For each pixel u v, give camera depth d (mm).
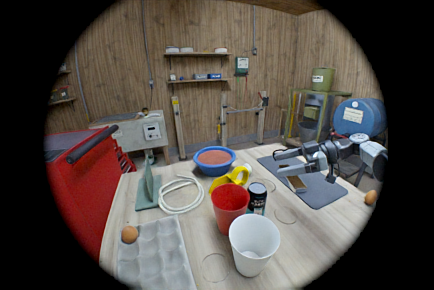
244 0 1983
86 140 680
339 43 1884
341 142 304
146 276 269
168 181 609
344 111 1476
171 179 621
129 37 1782
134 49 1858
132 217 440
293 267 292
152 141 1750
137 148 1718
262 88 2725
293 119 3093
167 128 2402
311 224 393
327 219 400
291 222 407
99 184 753
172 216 419
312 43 2320
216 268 306
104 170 815
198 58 2180
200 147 2727
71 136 776
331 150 295
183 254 319
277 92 2867
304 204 465
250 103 2752
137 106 2135
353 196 468
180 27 1944
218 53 2023
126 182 604
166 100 2245
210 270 303
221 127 2518
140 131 1663
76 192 575
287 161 709
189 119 2472
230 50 2290
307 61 2505
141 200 494
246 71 2409
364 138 272
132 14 1683
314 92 1847
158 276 269
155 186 563
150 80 2029
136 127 1633
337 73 2053
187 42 2049
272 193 524
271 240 284
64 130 1871
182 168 695
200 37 2079
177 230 372
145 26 1797
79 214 576
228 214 326
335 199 463
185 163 736
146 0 1667
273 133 3204
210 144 2775
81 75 1732
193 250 348
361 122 1321
